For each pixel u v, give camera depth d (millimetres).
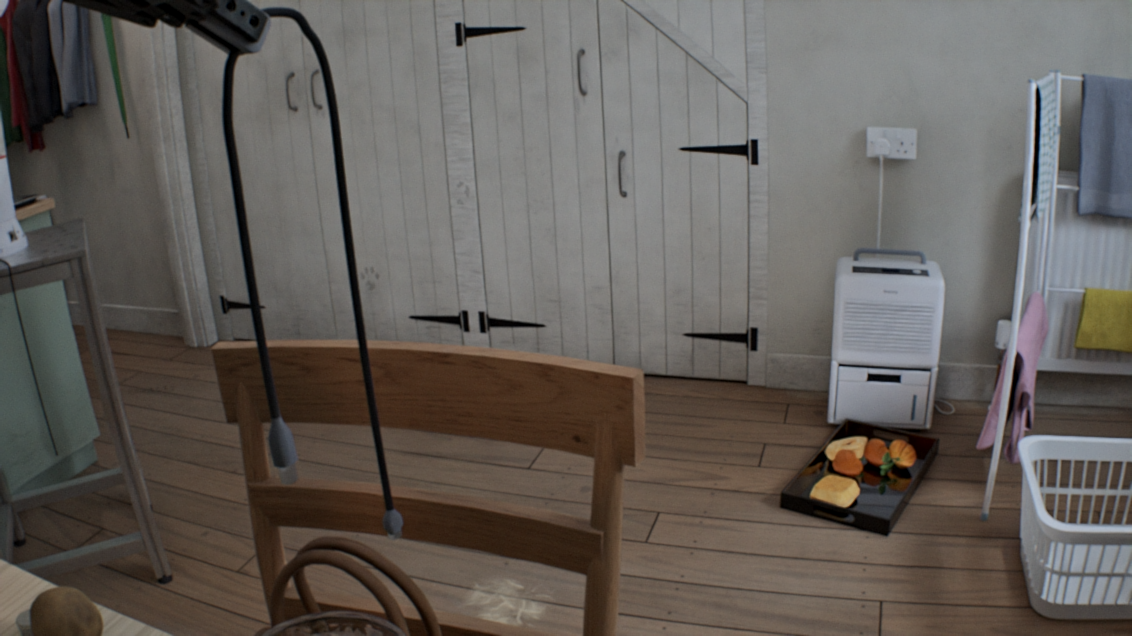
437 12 2653
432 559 1913
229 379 788
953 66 2209
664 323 2763
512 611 1721
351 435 2540
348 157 2937
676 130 2545
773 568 1801
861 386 2319
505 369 724
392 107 2820
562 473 2273
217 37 382
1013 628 1489
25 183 3586
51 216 3582
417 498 769
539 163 2720
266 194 3106
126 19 369
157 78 2995
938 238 2385
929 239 2395
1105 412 2306
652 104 2542
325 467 2351
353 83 2837
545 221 2780
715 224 2603
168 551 1932
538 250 2821
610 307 2806
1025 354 1791
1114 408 2322
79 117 3321
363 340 501
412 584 628
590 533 705
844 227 2471
